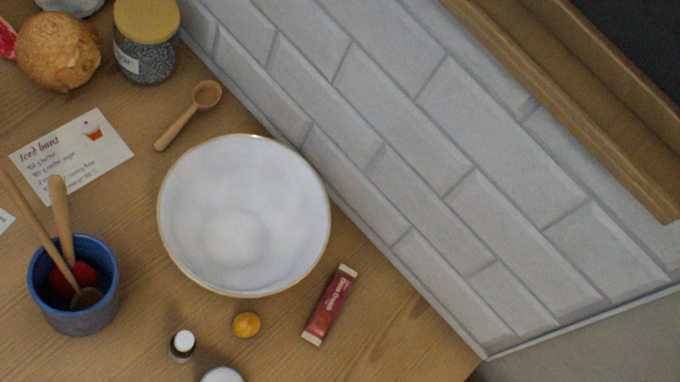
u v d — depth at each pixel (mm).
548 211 791
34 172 1044
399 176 969
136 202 1068
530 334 977
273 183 1081
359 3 806
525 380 1080
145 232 1054
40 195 1034
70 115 1092
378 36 818
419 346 1097
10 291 976
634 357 852
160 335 1005
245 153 1047
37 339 962
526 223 836
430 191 943
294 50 972
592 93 607
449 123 821
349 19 837
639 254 732
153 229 1059
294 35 943
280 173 1065
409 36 779
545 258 846
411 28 770
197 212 1061
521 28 614
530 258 867
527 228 838
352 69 895
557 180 750
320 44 912
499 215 860
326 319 1058
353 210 1137
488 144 794
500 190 836
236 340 1030
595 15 589
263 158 1054
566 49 618
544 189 773
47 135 1070
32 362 950
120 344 987
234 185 1084
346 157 1050
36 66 1016
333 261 1113
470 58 732
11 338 954
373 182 1030
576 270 825
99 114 1104
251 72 1093
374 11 796
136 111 1123
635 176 578
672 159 603
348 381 1049
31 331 964
